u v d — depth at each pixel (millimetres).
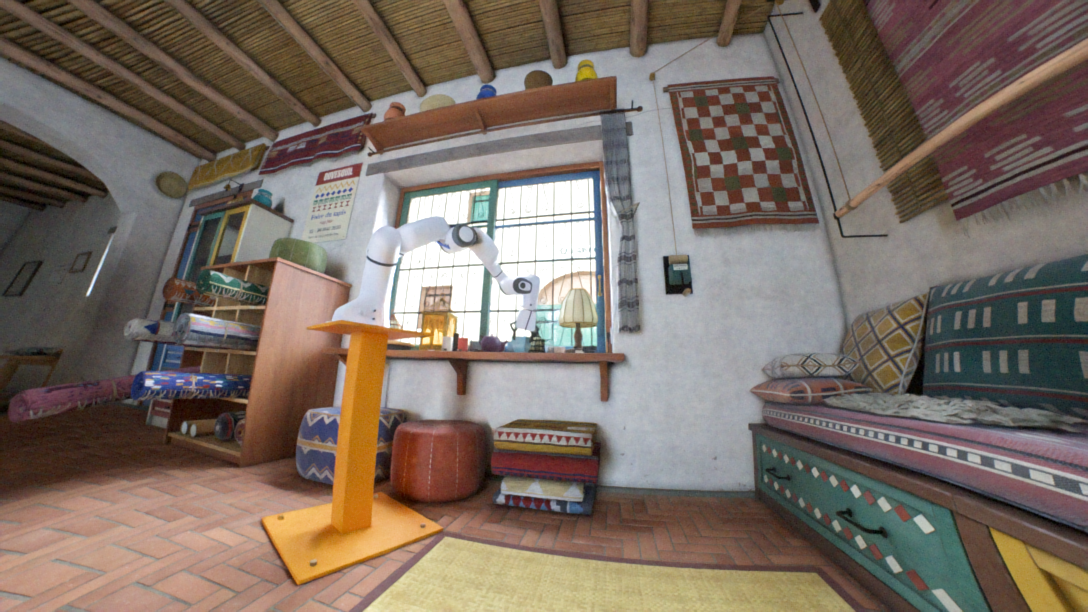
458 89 2379
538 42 2102
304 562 706
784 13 1616
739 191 1631
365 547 816
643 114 1930
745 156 1664
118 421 1879
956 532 452
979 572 430
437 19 1929
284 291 1633
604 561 820
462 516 1099
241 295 1464
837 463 733
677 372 1519
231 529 820
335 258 2230
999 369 631
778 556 788
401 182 2458
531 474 1202
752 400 1406
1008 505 420
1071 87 611
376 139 2295
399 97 2531
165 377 1134
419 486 1188
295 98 2457
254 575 645
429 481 1194
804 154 1627
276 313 1582
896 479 550
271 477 1275
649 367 1557
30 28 1898
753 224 1606
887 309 1021
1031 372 584
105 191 3797
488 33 2047
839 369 1007
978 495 446
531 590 692
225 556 695
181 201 3055
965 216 777
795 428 980
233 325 1418
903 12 912
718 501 1227
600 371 1501
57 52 2025
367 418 1004
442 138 2165
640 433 1490
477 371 1760
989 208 759
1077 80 607
